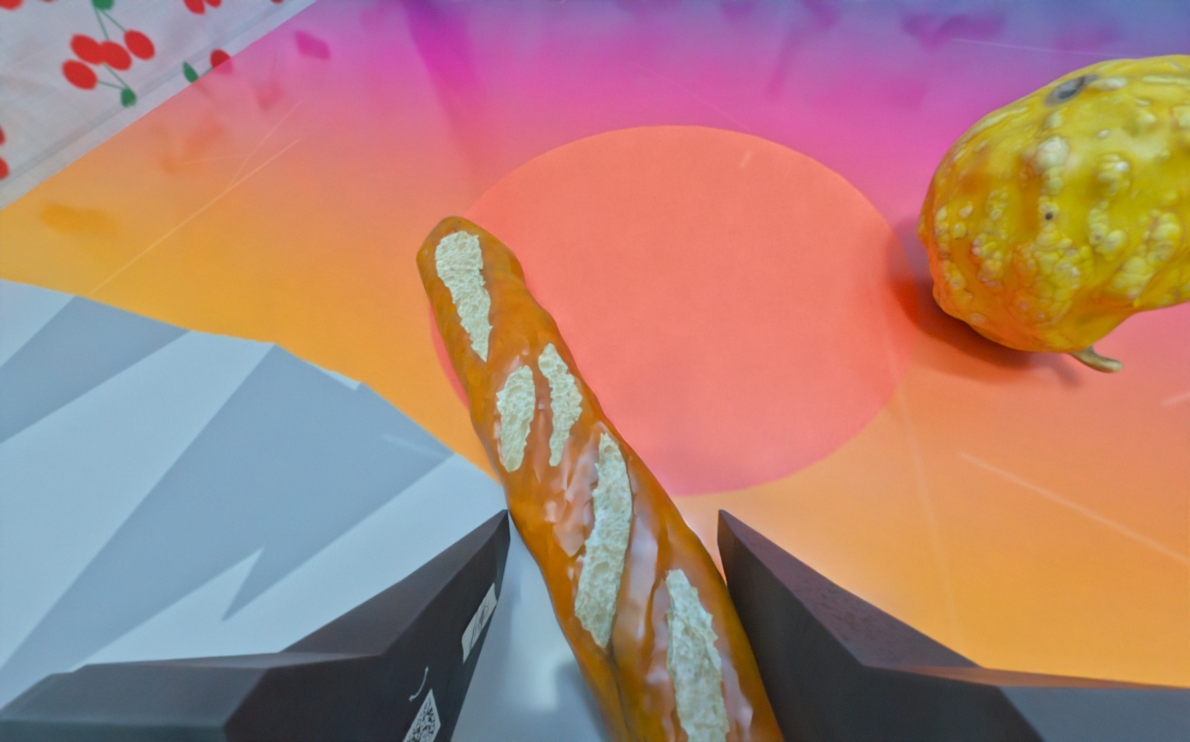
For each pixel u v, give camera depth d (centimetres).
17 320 20.3
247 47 32.7
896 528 12.4
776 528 12.7
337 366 17.2
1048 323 11.8
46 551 14.6
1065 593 11.2
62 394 17.9
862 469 13.2
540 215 20.3
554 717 11.0
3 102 23.9
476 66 27.8
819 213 18.6
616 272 18.1
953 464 13.1
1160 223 9.9
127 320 19.6
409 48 29.9
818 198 19.0
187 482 15.3
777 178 19.9
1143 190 9.9
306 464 15.2
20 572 14.3
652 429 14.6
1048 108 11.4
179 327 19.1
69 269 21.8
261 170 24.4
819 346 15.5
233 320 19.0
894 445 13.5
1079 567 11.5
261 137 26.2
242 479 15.2
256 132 26.5
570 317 17.2
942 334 15.2
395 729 6.9
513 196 21.2
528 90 25.7
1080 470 12.6
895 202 18.5
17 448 16.8
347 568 13.3
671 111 23.3
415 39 30.5
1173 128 9.5
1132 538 11.7
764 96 23.1
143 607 13.4
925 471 13.0
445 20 31.5
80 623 13.3
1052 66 21.9
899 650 6.4
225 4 30.8
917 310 15.8
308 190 23.1
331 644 6.8
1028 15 24.4
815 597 7.7
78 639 13.1
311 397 16.6
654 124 22.9
